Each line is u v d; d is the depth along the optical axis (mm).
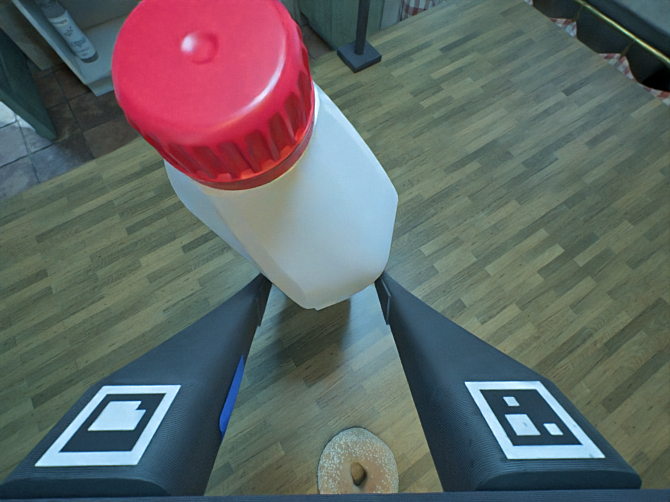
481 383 70
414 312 105
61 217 435
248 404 349
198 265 409
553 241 421
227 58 61
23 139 1469
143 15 64
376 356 368
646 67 636
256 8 63
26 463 54
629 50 630
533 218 434
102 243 420
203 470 67
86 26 1568
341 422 343
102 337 376
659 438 337
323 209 95
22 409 347
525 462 54
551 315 385
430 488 321
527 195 447
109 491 53
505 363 77
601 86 524
